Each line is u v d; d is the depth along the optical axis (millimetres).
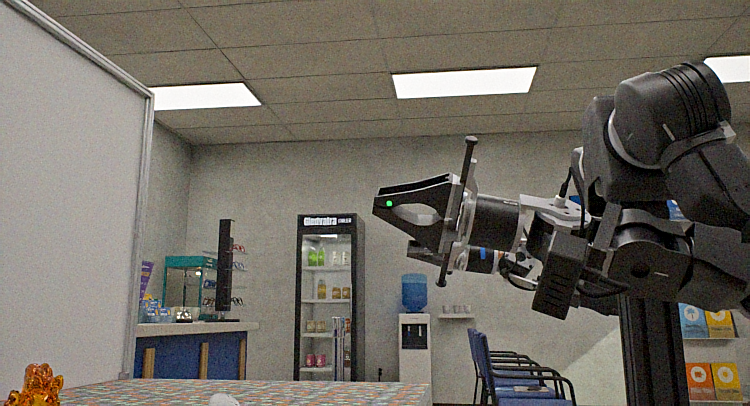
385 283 6461
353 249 5910
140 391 1320
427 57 4708
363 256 6379
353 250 5908
